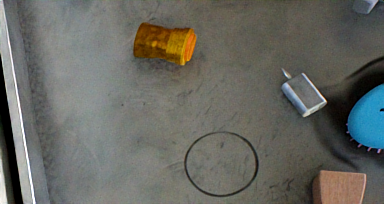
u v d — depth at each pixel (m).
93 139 0.514
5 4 0.523
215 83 0.487
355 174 0.404
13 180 0.499
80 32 0.547
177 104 0.494
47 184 0.518
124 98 0.513
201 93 0.489
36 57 0.557
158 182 0.482
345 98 0.449
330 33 0.465
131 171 0.493
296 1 0.481
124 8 0.536
